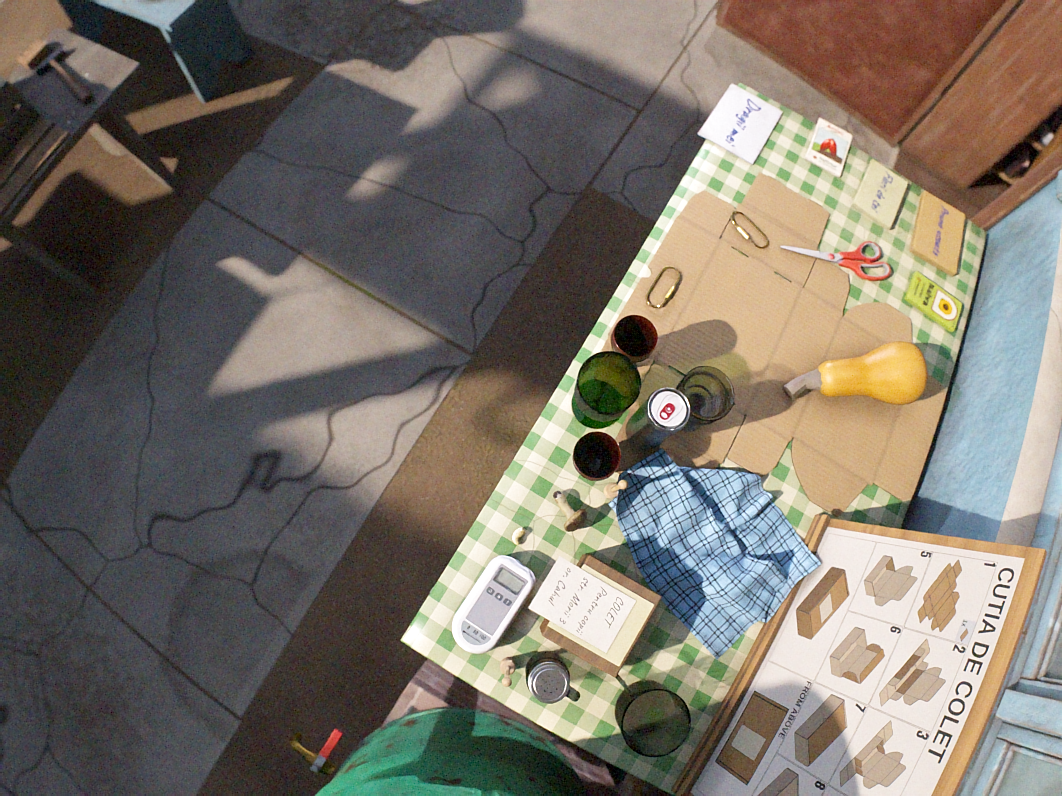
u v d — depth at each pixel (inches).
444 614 30.54
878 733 21.02
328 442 62.58
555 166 73.02
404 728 38.97
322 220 70.32
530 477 32.75
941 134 69.74
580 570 28.50
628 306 35.64
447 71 77.51
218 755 52.53
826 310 35.90
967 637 20.32
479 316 66.99
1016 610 19.12
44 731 51.71
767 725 26.06
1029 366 28.03
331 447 62.43
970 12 52.47
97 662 54.58
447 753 31.97
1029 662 20.78
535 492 32.52
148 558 58.27
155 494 60.33
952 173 73.71
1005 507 24.79
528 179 72.37
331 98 76.00
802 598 29.51
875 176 38.70
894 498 32.61
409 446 62.66
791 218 37.80
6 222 49.02
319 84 76.78
